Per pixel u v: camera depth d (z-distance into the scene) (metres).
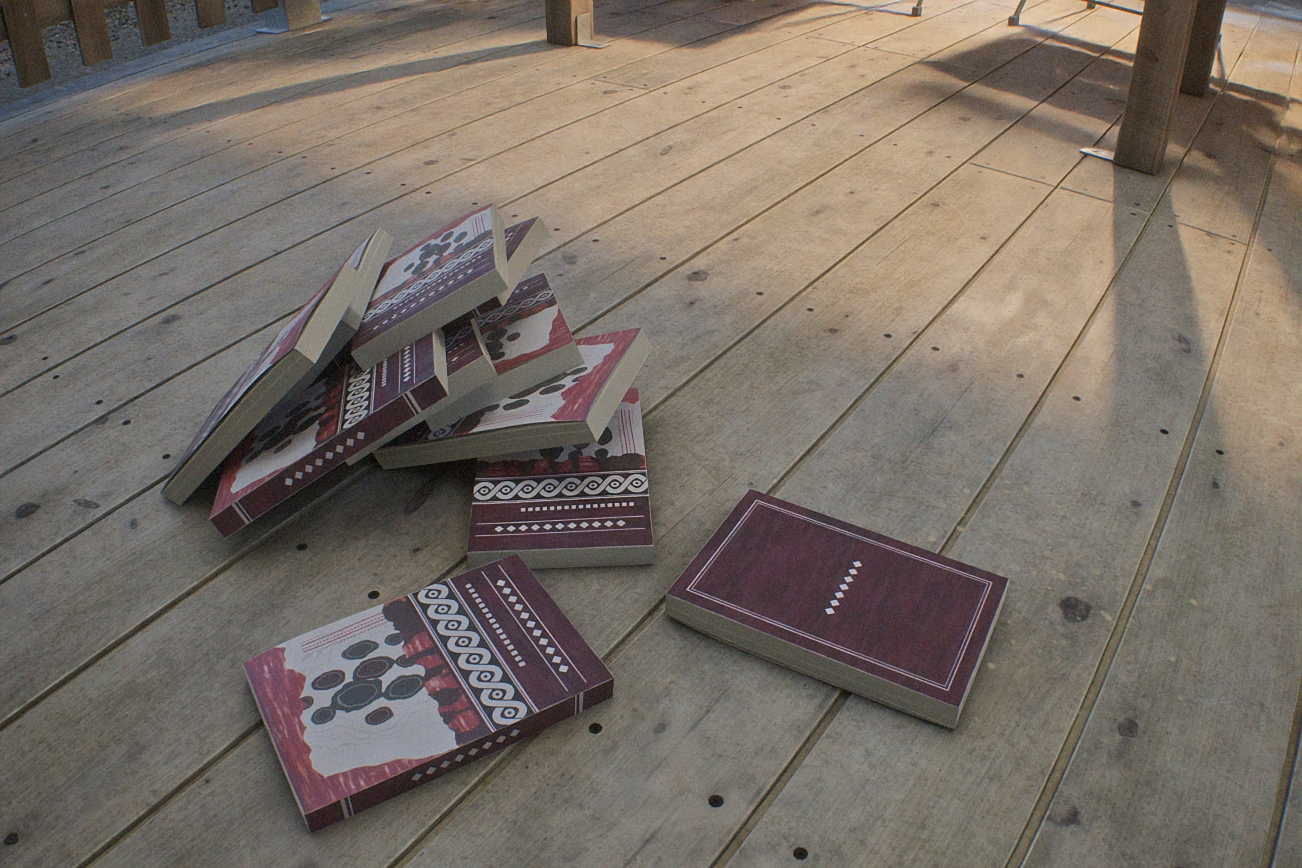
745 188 1.251
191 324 0.987
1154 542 0.710
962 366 0.904
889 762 0.556
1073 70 1.818
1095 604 0.653
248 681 0.593
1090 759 0.549
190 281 1.069
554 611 0.633
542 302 0.853
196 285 1.060
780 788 0.550
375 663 0.593
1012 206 1.221
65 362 0.939
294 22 2.112
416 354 0.711
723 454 0.798
